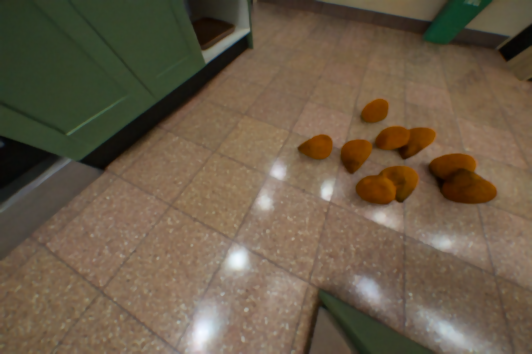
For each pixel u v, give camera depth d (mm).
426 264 418
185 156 569
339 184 532
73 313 346
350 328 240
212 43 762
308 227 457
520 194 536
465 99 808
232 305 362
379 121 700
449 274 408
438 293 387
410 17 1193
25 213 396
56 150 381
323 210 484
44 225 436
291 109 722
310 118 695
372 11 1248
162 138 609
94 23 354
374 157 596
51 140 367
